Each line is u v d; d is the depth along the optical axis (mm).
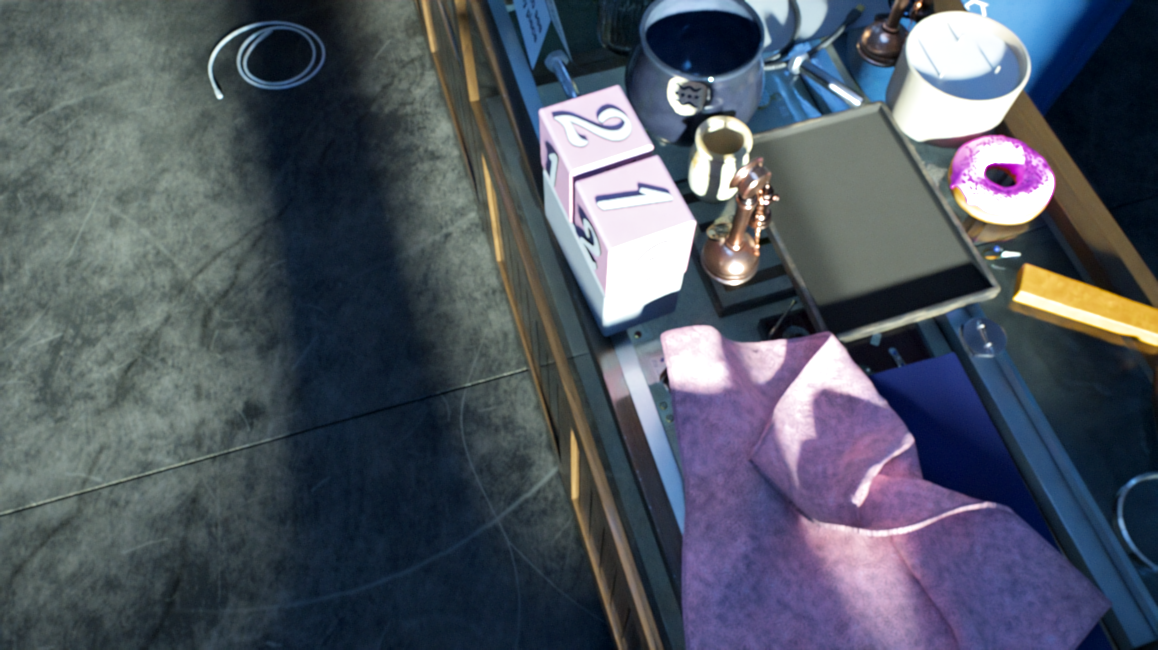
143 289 1973
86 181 2103
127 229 2043
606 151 794
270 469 1787
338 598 1675
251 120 2189
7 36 2307
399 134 2172
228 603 1670
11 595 1675
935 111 954
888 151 992
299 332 1927
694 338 822
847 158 987
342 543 1721
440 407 1850
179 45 2298
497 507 1755
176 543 1720
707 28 994
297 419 1836
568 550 1717
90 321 1936
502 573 1697
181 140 2160
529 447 1811
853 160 986
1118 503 806
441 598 1675
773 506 782
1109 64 2285
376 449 1808
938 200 954
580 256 861
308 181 2107
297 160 2135
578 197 785
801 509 779
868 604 772
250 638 1642
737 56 1000
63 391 1861
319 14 2350
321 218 2060
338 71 2262
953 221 939
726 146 949
